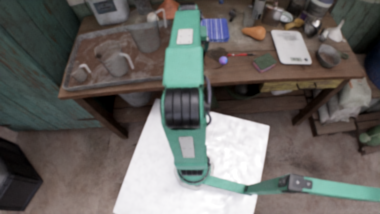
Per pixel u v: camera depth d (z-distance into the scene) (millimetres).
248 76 837
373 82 1230
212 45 922
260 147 862
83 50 967
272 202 1331
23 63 726
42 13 774
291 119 1594
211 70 860
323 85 944
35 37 743
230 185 721
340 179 1343
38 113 1221
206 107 340
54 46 893
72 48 988
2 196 1090
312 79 834
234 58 881
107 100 1557
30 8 685
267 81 841
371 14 1090
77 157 1560
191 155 468
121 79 866
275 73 836
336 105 1252
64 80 846
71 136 1645
